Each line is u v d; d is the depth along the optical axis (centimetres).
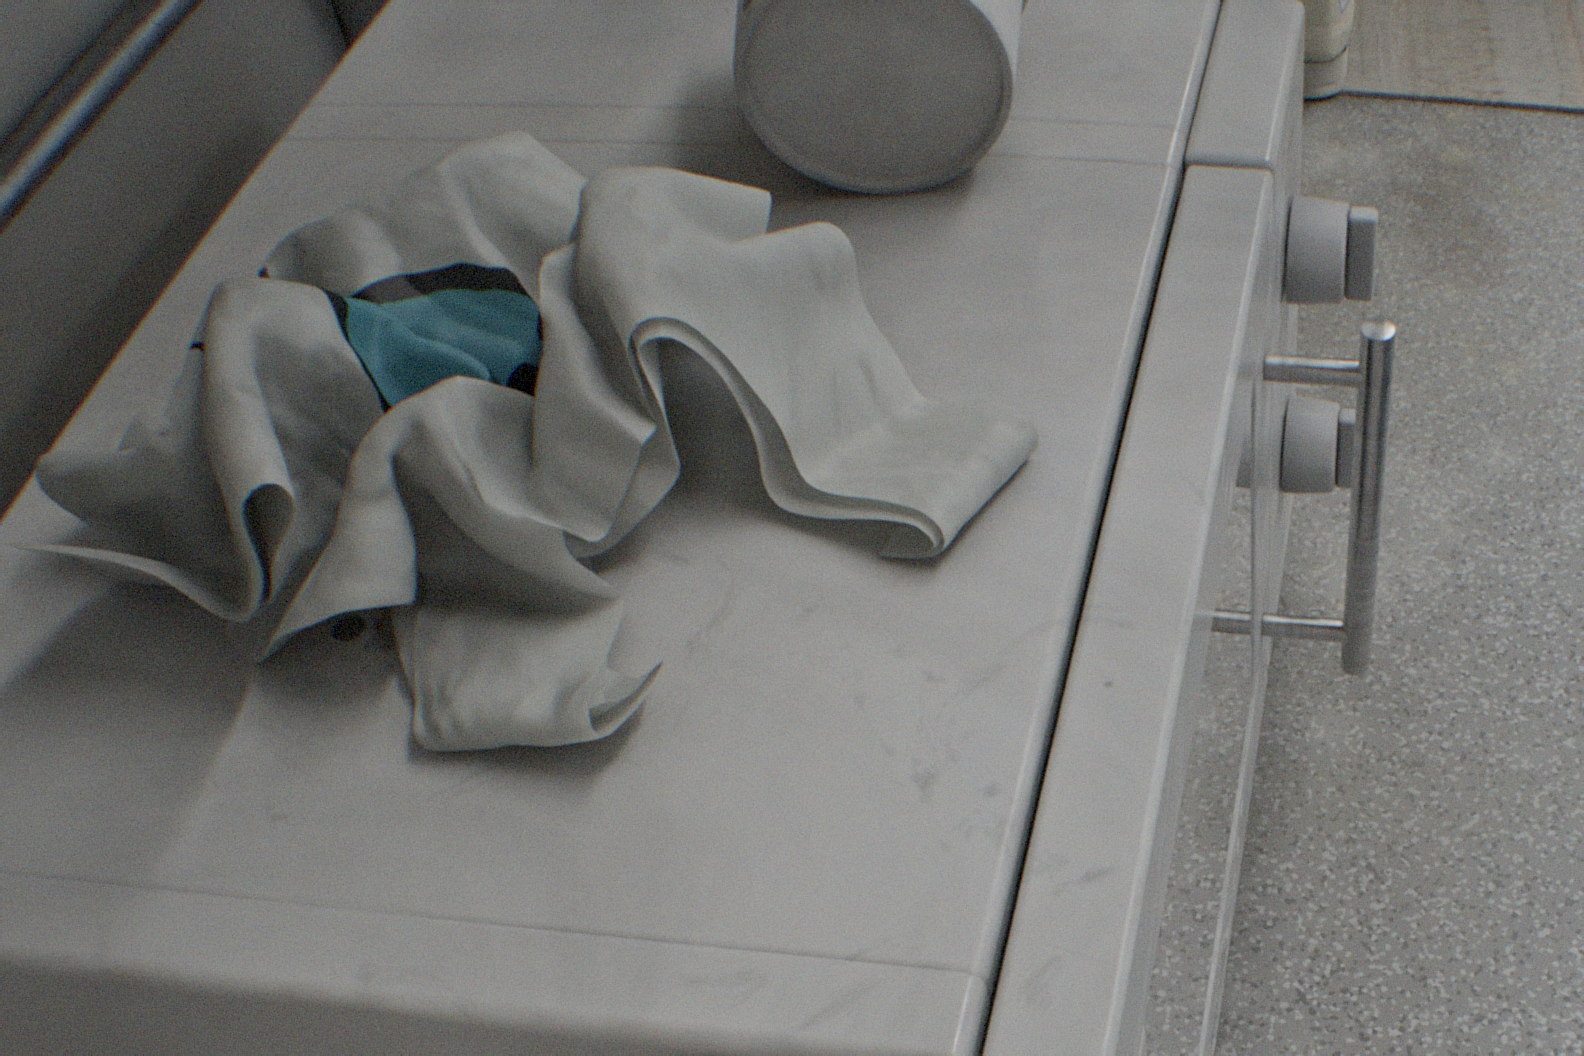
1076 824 43.1
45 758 44.1
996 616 46.6
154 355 53.3
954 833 42.7
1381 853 75.8
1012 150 58.5
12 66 55.9
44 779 43.7
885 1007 40.0
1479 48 110.8
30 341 59.0
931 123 55.2
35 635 46.6
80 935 41.0
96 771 43.9
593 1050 40.4
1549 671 81.5
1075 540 48.2
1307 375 61.5
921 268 54.9
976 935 41.0
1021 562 47.7
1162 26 63.0
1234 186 57.6
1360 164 103.9
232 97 68.1
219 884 41.9
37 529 49.0
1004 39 52.6
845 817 42.9
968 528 48.4
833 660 45.8
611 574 47.6
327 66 74.3
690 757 44.0
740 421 51.0
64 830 42.8
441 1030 40.6
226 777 43.7
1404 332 95.0
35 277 58.7
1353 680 81.1
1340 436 74.4
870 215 56.6
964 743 44.2
